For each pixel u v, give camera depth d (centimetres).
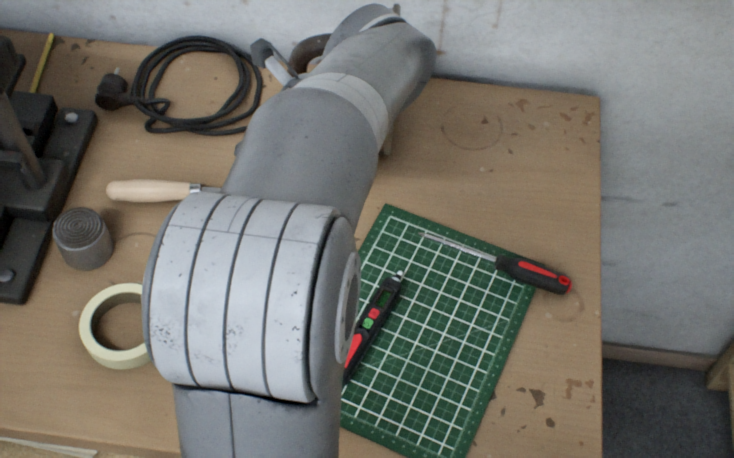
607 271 170.5
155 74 128.9
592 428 100.7
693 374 196.7
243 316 42.2
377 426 100.2
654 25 118.3
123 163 120.1
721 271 165.1
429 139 123.1
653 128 135.1
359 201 52.5
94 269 111.0
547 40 123.2
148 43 134.8
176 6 127.5
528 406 102.1
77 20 132.7
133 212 115.8
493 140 123.2
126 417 100.6
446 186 118.8
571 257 113.0
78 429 99.8
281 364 42.7
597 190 118.8
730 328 182.1
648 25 118.5
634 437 188.6
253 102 125.4
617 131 136.8
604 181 147.5
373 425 100.2
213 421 46.1
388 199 117.5
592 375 104.3
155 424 100.2
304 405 46.9
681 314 180.1
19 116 117.8
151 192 114.5
